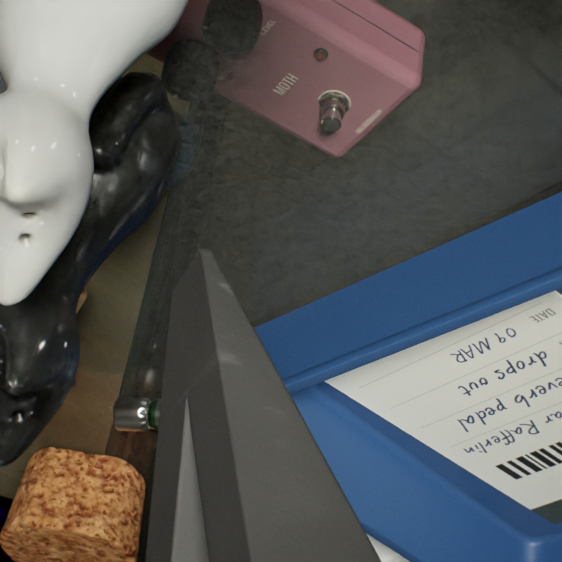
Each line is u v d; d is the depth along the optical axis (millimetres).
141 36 309
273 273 2037
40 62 293
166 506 160
